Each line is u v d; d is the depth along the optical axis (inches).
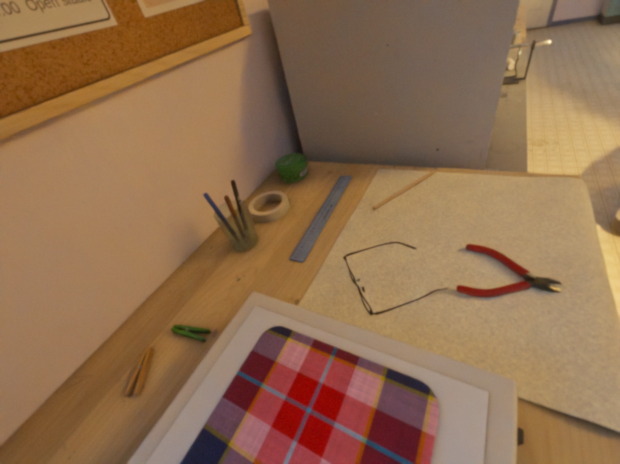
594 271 16.25
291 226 25.80
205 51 23.23
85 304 19.37
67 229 17.80
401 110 27.44
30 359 17.26
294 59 29.03
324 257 22.04
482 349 14.62
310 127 33.44
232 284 22.06
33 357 17.37
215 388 13.67
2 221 15.24
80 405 17.34
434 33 22.47
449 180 25.52
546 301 15.67
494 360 14.12
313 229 24.60
